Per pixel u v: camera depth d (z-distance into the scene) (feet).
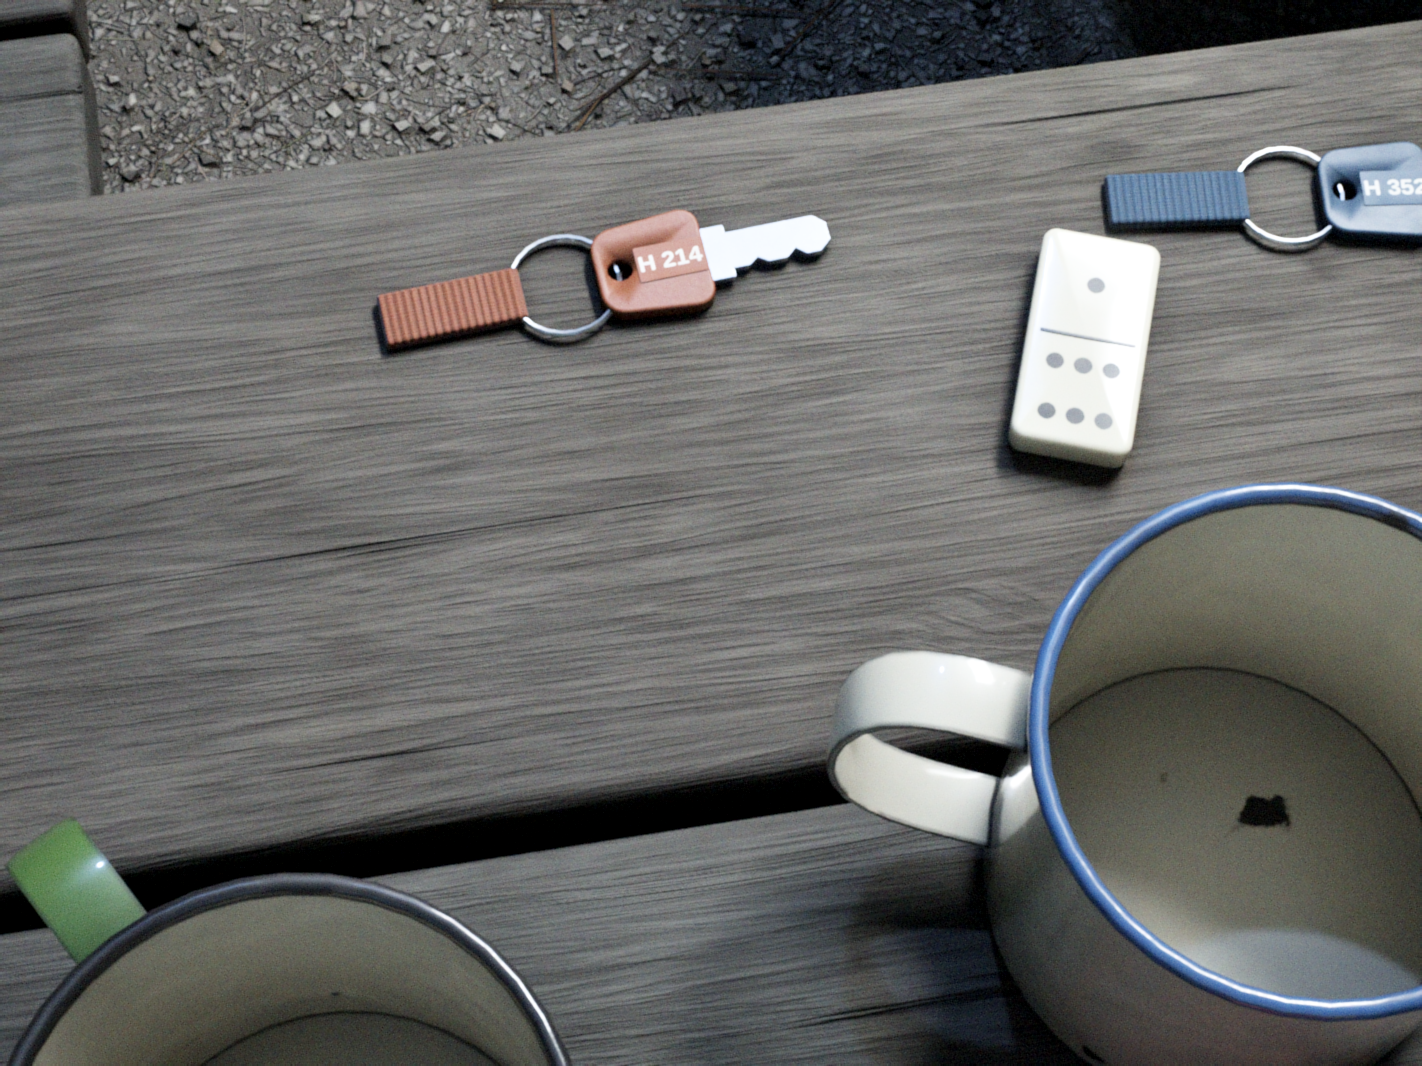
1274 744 1.616
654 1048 1.544
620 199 1.774
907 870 1.590
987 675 1.389
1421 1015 1.365
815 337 1.735
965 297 1.749
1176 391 1.724
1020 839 1.426
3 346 1.721
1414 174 1.779
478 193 1.774
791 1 4.785
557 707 1.628
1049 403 1.688
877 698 1.397
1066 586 1.667
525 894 1.580
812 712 1.629
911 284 1.752
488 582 1.660
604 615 1.653
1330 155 1.784
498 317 1.725
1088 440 1.678
